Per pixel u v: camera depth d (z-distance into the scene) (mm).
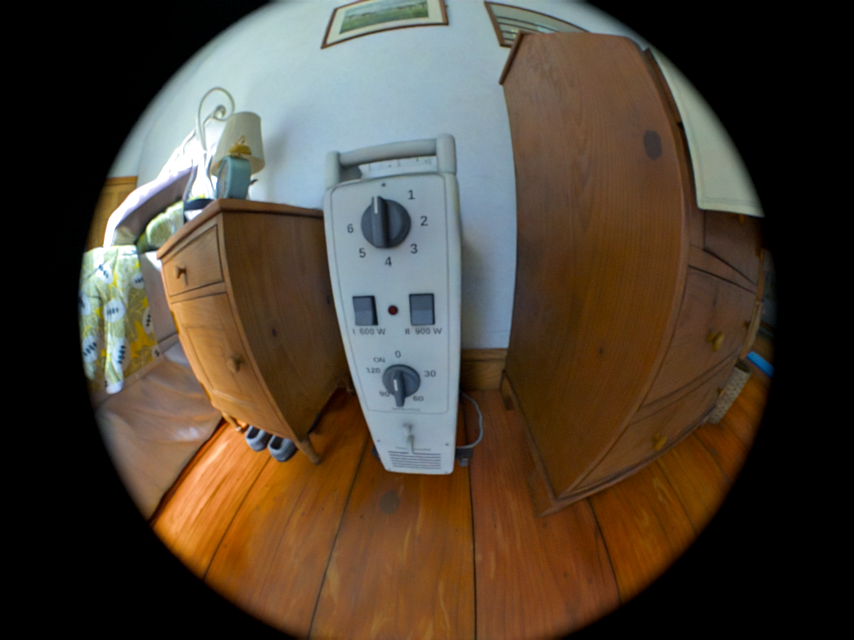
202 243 186
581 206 213
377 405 253
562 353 298
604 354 193
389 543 229
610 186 146
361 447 470
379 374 233
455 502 322
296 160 453
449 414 251
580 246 234
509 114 352
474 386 681
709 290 80
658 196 85
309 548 180
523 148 343
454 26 218
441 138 144
